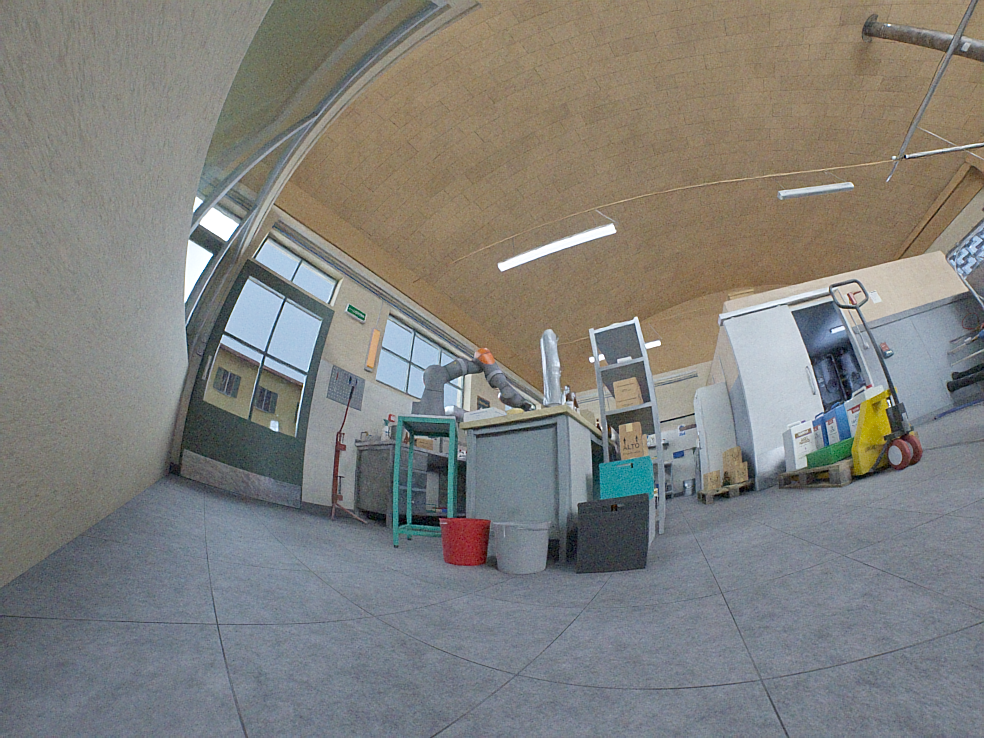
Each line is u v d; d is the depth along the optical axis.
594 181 4.021
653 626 0.375
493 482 1.680
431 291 4.942
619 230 5.012
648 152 3.363
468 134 3.039
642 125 2.891
